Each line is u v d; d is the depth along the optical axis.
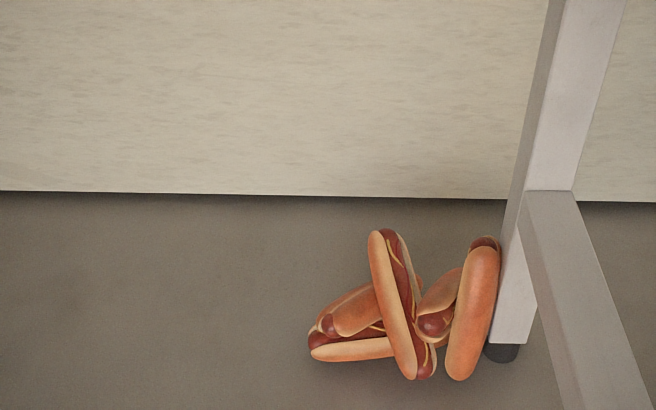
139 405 0.612
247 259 0.751
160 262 0.754
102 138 0.777
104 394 0.622
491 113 0.709
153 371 0.640
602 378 0.352
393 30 0.650
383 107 0.715
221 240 0.778
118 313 0.698
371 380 0.621
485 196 0.792
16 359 0.658
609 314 0.385
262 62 0.688
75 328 0.685
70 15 0.667
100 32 0.678
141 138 0.772
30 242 0.790
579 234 0.437
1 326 0.692
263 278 0.728
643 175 0.751
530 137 0.456
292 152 0.769
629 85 0.672
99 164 0.806
